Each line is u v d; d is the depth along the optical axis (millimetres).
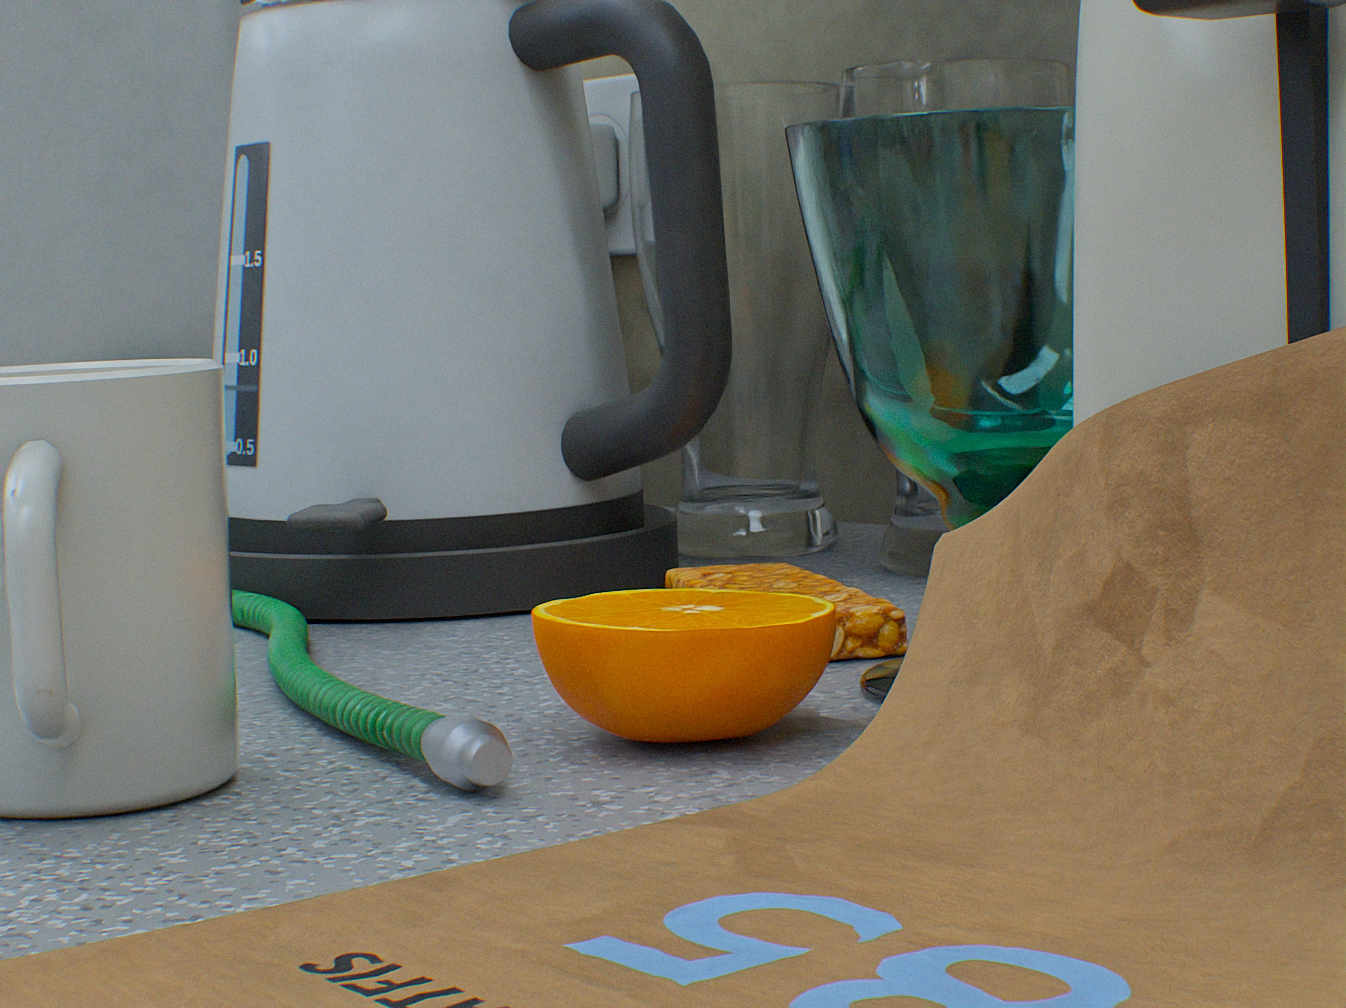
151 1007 354
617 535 790
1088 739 424
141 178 970
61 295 948
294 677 605
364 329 765
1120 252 414
